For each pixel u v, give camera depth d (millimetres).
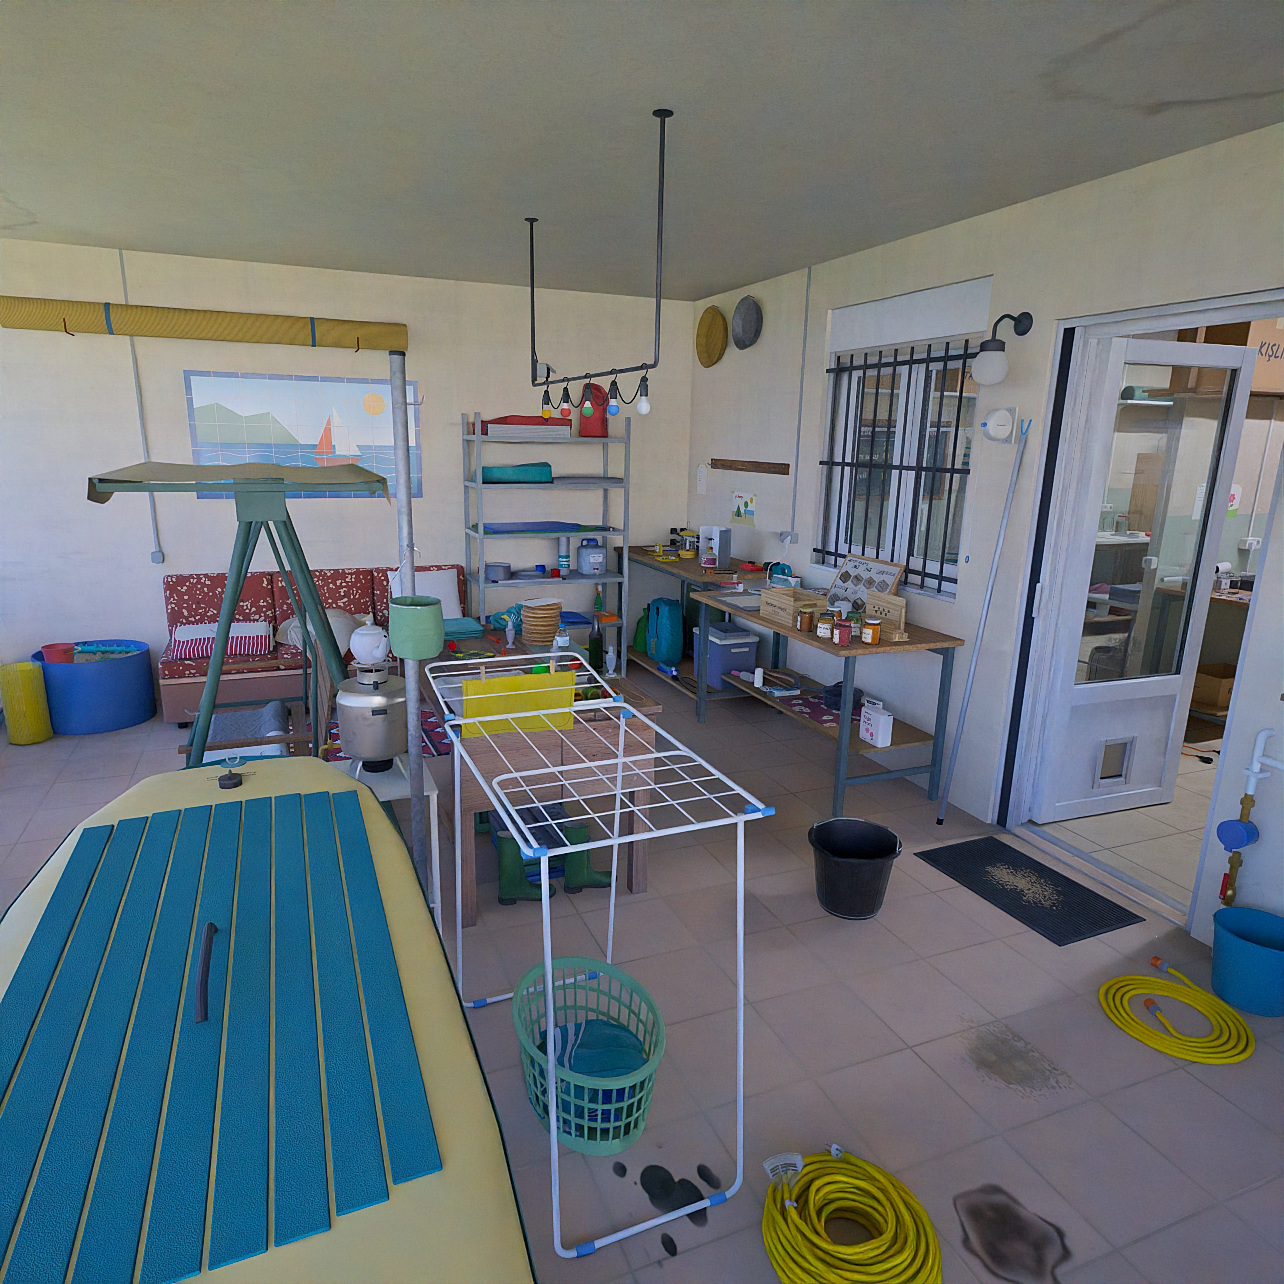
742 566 5351
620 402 6099
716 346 5863
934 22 1998
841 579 4517
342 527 5580
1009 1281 1773
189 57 2280
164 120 2753
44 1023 1188
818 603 4140
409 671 2458
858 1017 2561
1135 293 3043
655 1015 2185
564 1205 1920
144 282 4874
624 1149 2068
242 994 1250
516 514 6000
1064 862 3531
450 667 3463
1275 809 2738
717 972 2759
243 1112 1036
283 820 1802
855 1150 2085
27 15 2077
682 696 5678
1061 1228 1895
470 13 1999
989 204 3502
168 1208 910
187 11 2030
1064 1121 2191
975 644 3691
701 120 2633
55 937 1386
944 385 3942
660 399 6209
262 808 1858
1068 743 3829
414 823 2576
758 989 2679
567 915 3066
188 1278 841
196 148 3019
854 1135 2129
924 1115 2197
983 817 3901
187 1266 849
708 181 3254
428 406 5609
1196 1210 1950
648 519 6393
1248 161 2675
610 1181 1983
